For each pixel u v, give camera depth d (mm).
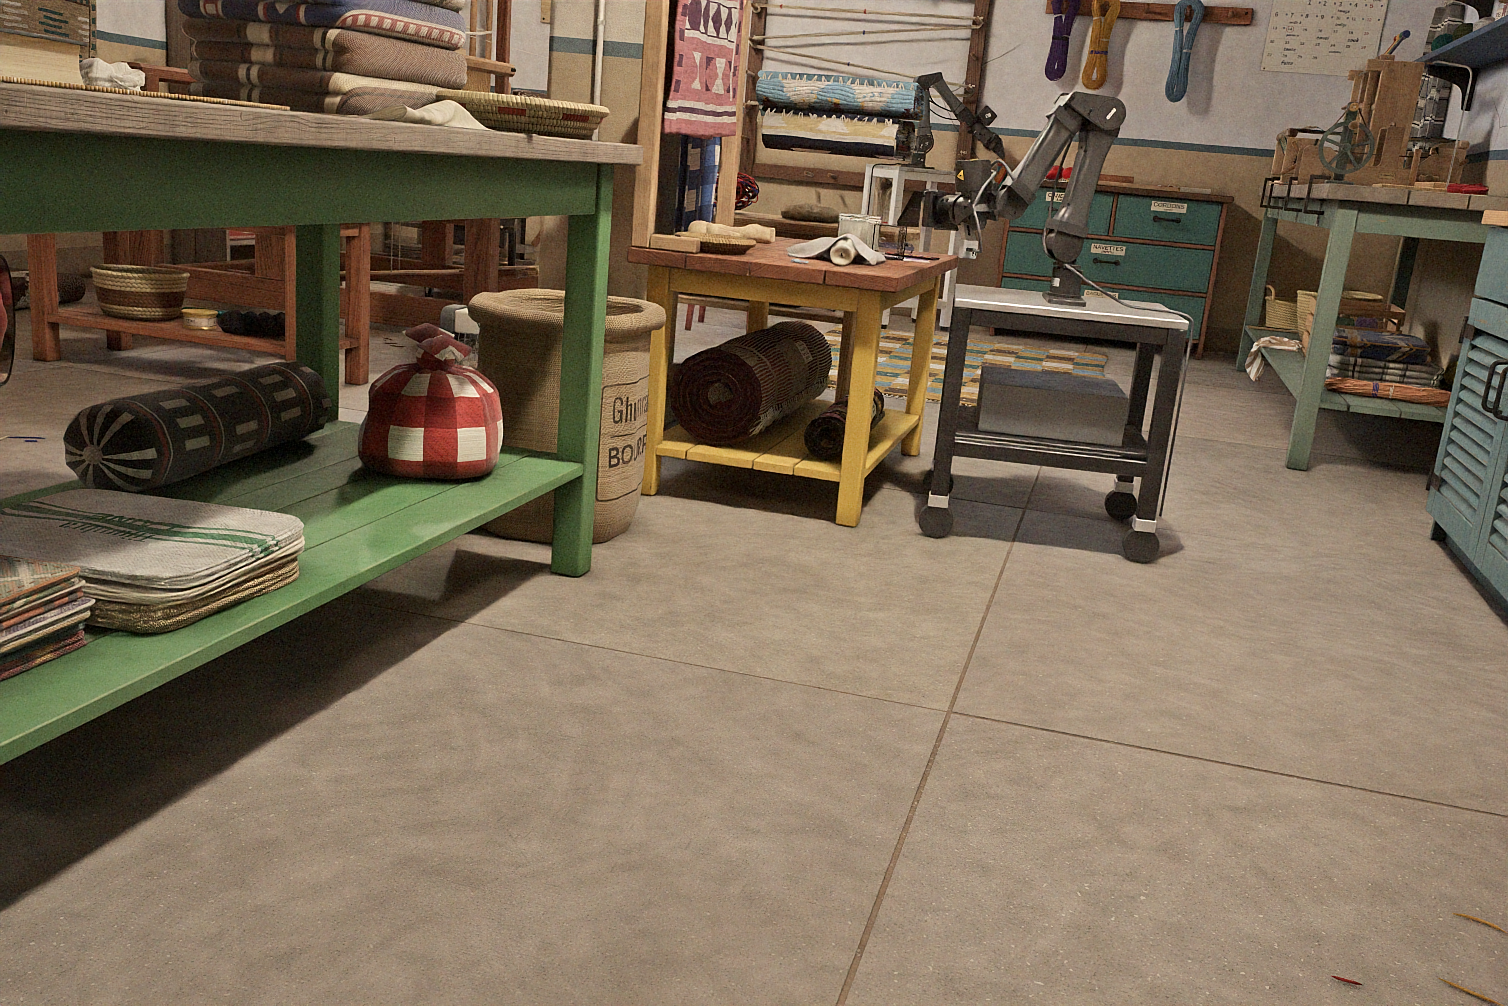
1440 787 1795
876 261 2876
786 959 1272
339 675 1827
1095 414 2736
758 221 3704
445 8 2141
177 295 3791
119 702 1252
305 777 1538
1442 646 2384
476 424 2067
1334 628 2429
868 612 2285
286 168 1379
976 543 2777
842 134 3228
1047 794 1667
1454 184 3711
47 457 2783
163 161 1208
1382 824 1672
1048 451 2709
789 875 1421
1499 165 4740
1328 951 1376
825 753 1722
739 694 1885
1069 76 6511
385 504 1923
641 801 1552
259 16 1917
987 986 1261
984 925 1363
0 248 5102
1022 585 2514
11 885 1284
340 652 1906
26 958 1179
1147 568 2705
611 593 2262
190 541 1505
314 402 2193
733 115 3153
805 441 2885
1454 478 2983
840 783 1642
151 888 1297
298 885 1323
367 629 2001
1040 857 1510
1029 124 6607
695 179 3392
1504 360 2652
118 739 1591
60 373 3622
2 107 981
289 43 1912
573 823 1488
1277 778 1776
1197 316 6185
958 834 1545
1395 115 4943
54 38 1294
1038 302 2738
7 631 1233
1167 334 2623
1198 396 5099
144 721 1642
